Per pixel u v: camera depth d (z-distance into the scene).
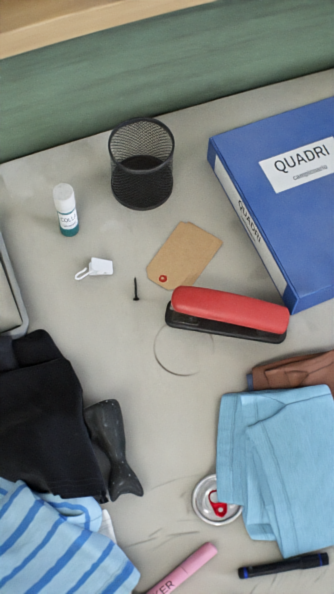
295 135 1.061
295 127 1.066
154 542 0.896
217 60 1.072
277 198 1.021
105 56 0.983
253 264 1.039
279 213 1.012
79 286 1.021
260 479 0.911
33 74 0.963
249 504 0.901
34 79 0.972
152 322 1.004
